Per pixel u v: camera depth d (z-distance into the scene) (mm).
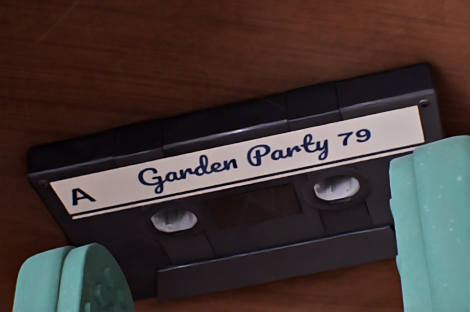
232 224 297
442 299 124
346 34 257
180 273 312
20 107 271
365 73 268
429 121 268
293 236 303
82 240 299
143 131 275
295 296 346
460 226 129
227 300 346
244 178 281
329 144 272
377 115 265
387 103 262
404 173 138
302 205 292
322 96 267
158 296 321
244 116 270
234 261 309
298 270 314
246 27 254
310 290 344
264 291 343
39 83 265
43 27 250
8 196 299
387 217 299
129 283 317
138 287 319
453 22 256
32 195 299
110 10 247
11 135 279
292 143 271
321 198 292
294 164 278
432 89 260
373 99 263
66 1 244
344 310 355
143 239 300
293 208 292
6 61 258
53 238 315
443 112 281
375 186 287
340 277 339
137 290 320
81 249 152
